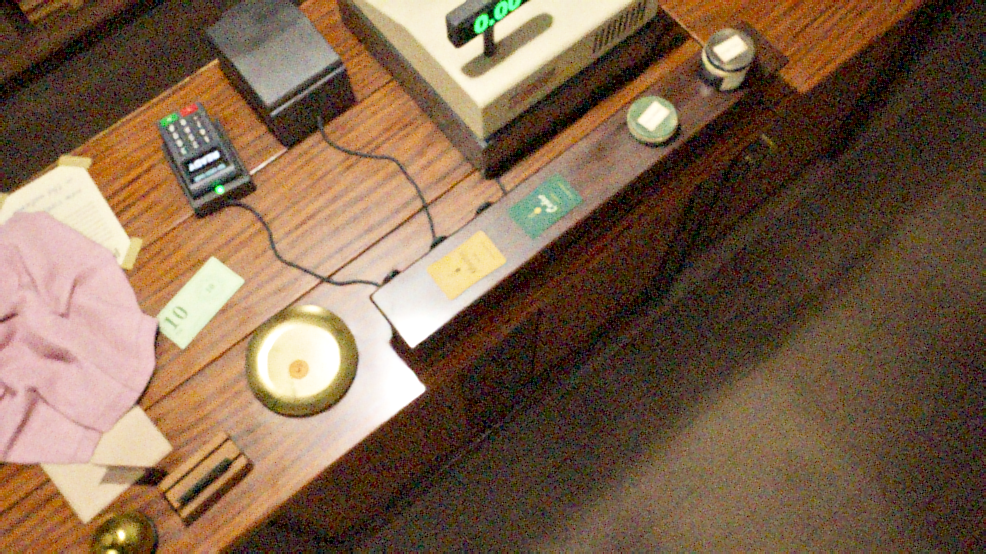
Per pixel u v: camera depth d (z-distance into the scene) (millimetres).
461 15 1075
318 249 1315
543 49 1200
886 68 1914
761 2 1465
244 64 1286
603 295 1763
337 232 1325
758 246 2298
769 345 2200
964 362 2176
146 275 1305
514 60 1195
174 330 1271
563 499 2072
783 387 2161
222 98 1414
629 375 2178
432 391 1260
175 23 2584
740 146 1376
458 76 1187
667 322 2226
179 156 1324
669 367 2183
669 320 2228
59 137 2451
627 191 1271
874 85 1978
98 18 2461
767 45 1280
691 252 2059
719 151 1364
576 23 1215
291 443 1211
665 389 2163
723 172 1612
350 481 1527
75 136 2451
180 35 2569
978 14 2550
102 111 2479
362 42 1433
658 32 1362
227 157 1315
